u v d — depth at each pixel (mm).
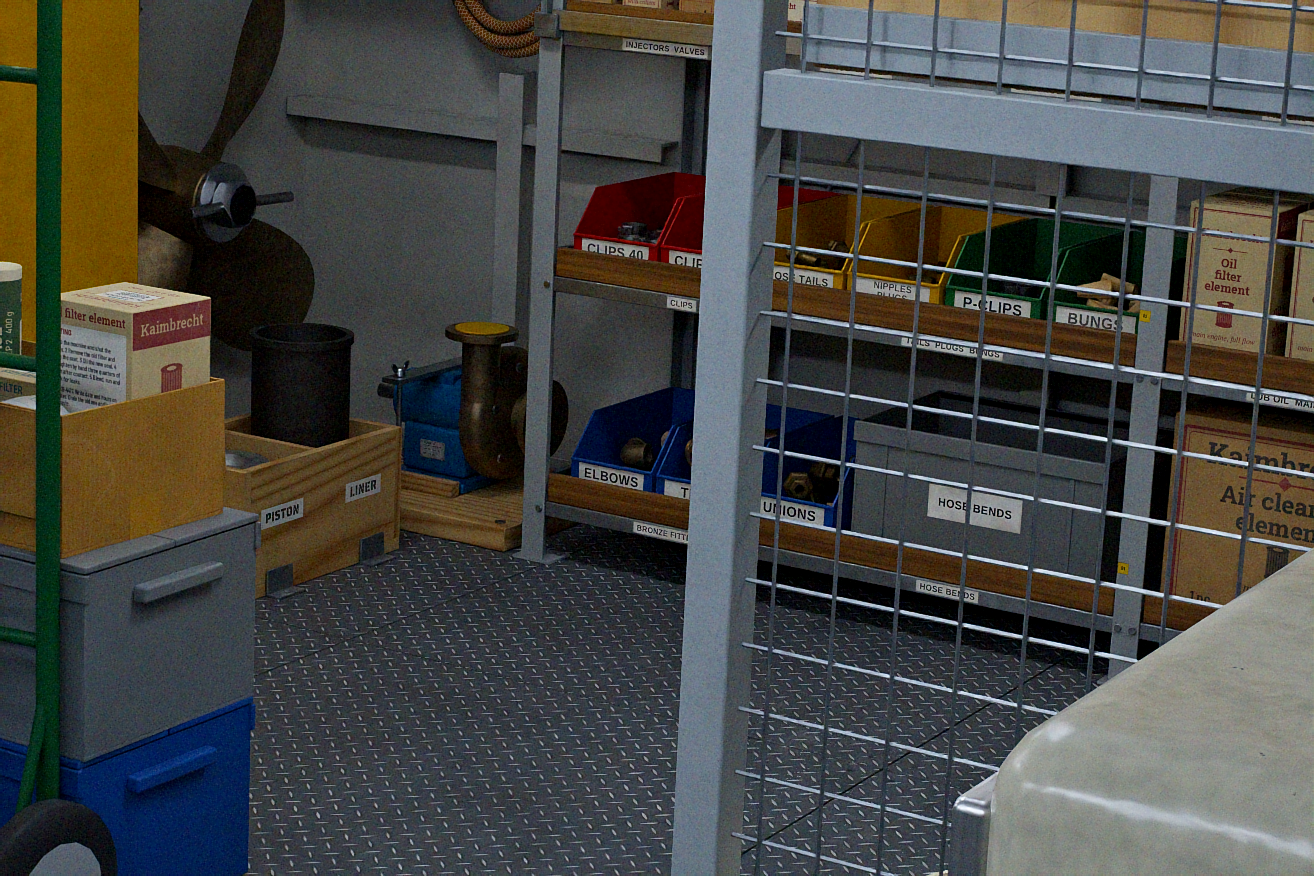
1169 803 378
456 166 5006
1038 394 4416
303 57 5133
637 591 4365
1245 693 408
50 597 2864
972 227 4386
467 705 3810
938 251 4425
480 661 3996
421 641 4072
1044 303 4041
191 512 3057
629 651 4072
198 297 3040
